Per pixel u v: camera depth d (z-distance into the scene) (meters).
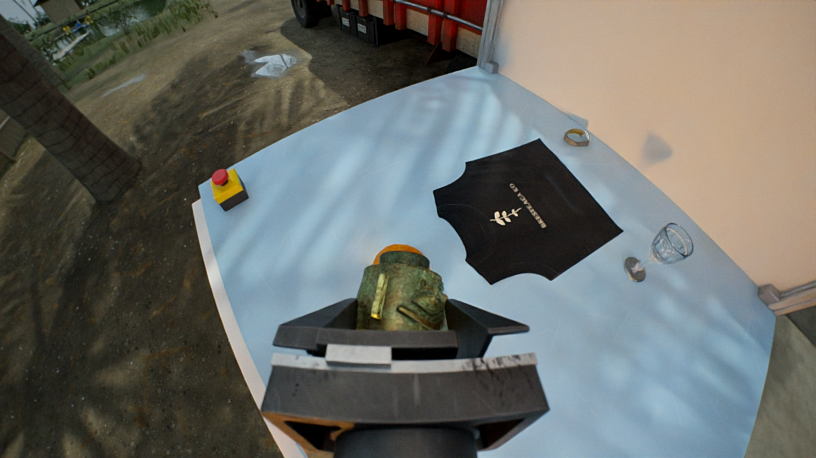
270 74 2.330
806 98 0.259
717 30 0.333
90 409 0.774
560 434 0.339
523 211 0.566
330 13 2.857
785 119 0.301
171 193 1.504
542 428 0.347
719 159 0.449
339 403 0.076
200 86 2.332
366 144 0.676
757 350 0.371
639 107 0.571
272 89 2.152
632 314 0.442
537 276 0.491
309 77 2.239
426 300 0.188
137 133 1.936
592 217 0.561
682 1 0.355
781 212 0.364
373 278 0.199
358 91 2.068
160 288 1.147
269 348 0.413
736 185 0.435
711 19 0.331
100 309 1.046
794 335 0.948
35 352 0.860
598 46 0.573
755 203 0.409
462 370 0.088
